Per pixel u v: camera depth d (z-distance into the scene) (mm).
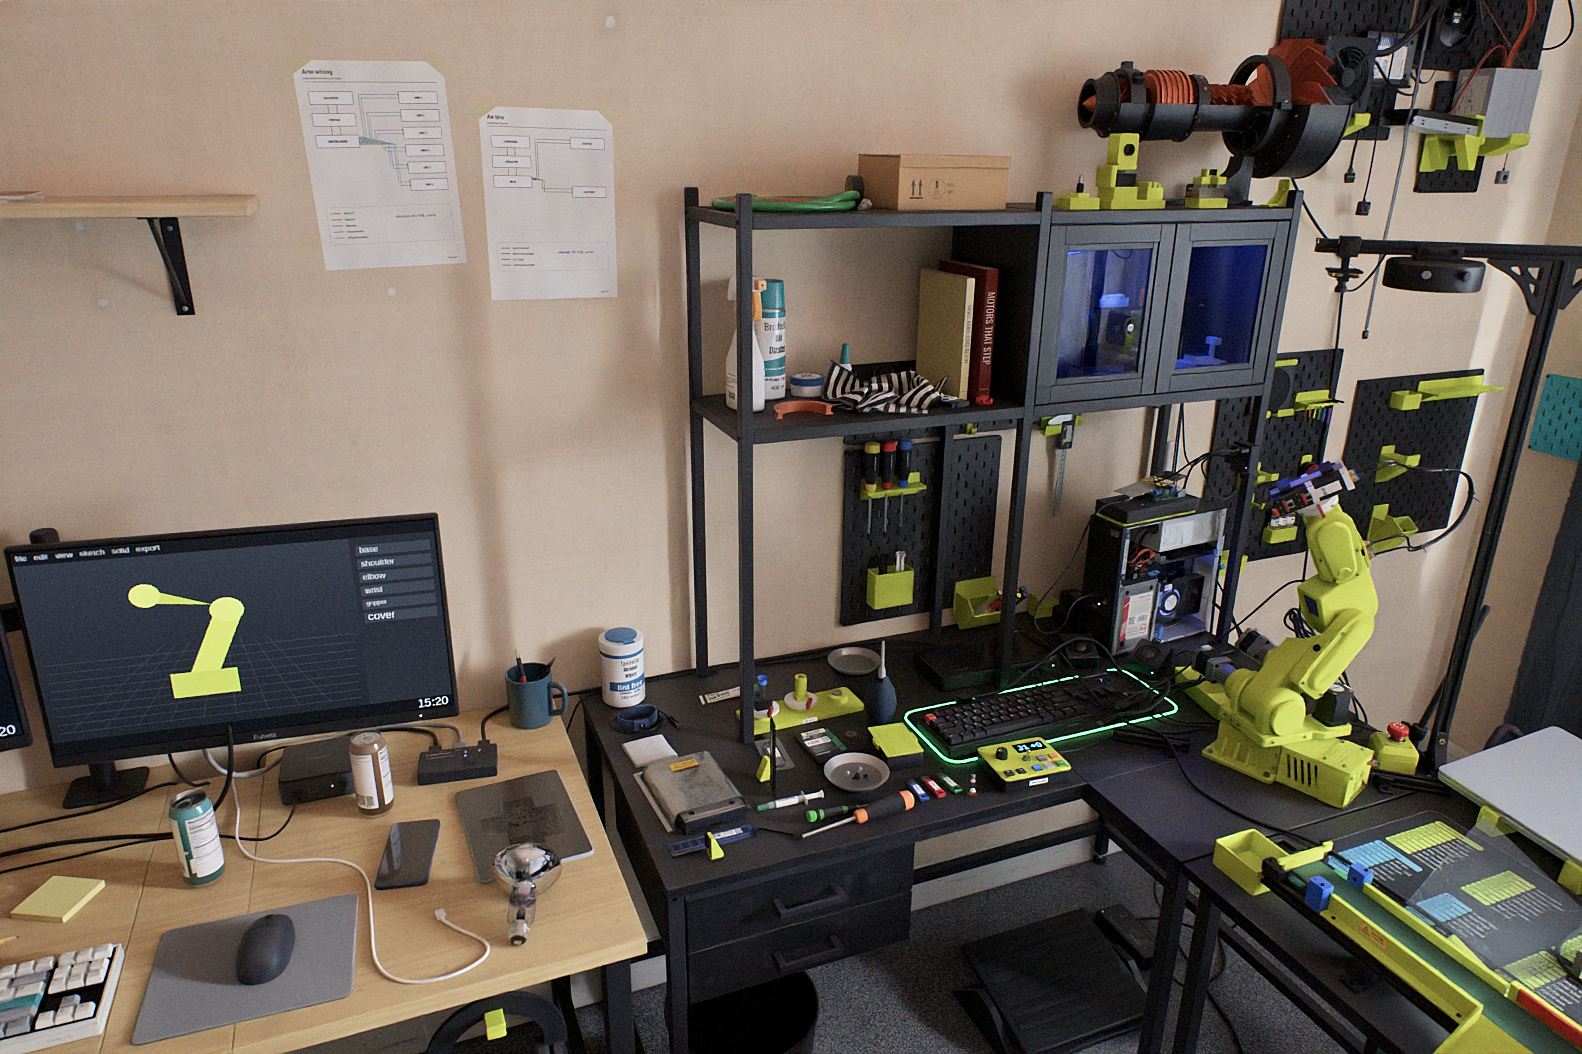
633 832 1829
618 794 1923
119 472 1584
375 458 1720
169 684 1452
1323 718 1723
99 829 1577
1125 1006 2157
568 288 1750
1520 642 2814
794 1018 1967
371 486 1731
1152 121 1872
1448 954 1259
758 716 1860
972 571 2255
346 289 1622
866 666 2075
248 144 1512
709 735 1847
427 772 1684
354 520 1467
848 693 1974
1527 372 1530
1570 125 2535
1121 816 1647
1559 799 1582
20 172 1422
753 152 1796
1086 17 1954
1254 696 1724
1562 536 2565
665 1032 2162
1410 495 2730
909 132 1893
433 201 1628
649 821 1609
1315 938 1383
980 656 2067
